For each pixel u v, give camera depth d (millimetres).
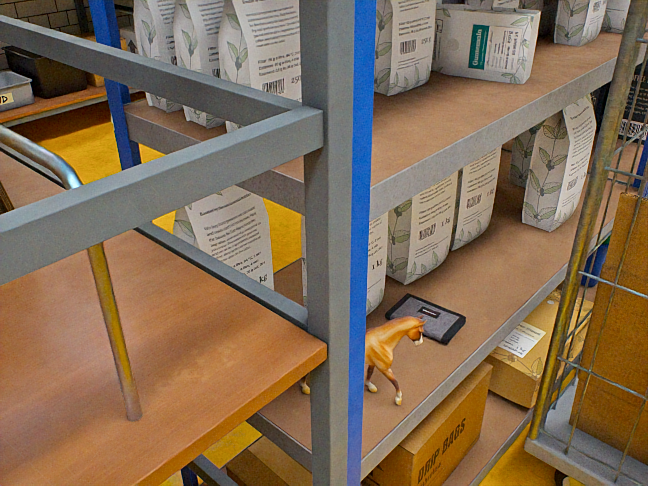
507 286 1232
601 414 1266
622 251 1040
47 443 490
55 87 3286
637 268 1037
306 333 602
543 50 1126
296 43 727
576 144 1313
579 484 1347
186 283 678
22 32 793
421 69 934
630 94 1816
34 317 630
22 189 886
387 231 1102
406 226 1176
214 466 977
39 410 520
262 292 662
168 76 606
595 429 1301
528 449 1329
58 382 549
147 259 721
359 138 594
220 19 755
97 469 468
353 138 587
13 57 3317
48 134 3450
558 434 1324
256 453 1270
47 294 664
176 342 593
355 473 858
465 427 1324
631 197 980
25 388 543
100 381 549
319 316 583
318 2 434
